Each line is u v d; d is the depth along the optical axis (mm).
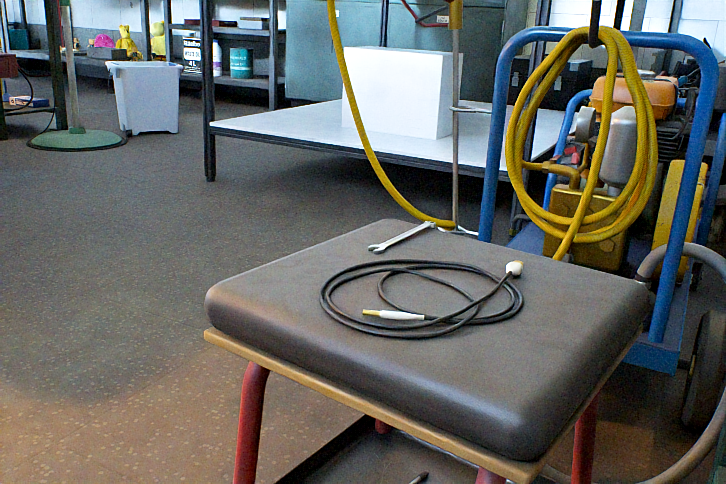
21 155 2751
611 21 3648
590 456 708
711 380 1002
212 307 583
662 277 955
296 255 666
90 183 2387
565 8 3741
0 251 1714
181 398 1117
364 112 2383
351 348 502
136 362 1221
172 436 1018
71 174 2495
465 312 557
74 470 934
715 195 1577
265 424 1058
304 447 1008
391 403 488
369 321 523
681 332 1017
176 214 2086
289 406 1110
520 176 965
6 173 2463
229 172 2644
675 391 1215
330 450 838
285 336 536
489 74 3584
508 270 631
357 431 884
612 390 1208
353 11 3860
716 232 2060
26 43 5596
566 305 581
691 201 910
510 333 524
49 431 1015
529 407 432
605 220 1062
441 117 2286
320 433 1043
